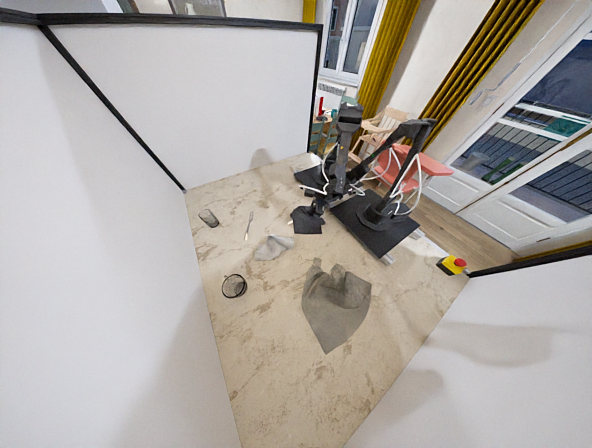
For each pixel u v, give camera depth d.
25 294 0.153
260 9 2.031
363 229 0.692
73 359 0.164
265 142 0.968
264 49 0.633
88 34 0.396
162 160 0.728
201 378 0.332
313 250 0.668
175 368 0.285
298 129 1.032
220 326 0.484
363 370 0.425
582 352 0.218
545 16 0.895
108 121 0.474
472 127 1.403
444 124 1.430
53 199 0.224
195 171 0.858
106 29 0.406
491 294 0.452
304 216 0.748
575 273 0.329
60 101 0.320
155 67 0.509
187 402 0.271
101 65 0.445
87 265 0.228
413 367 0.410
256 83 0.708
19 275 0.155
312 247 0.678
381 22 1.526
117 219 0.329
